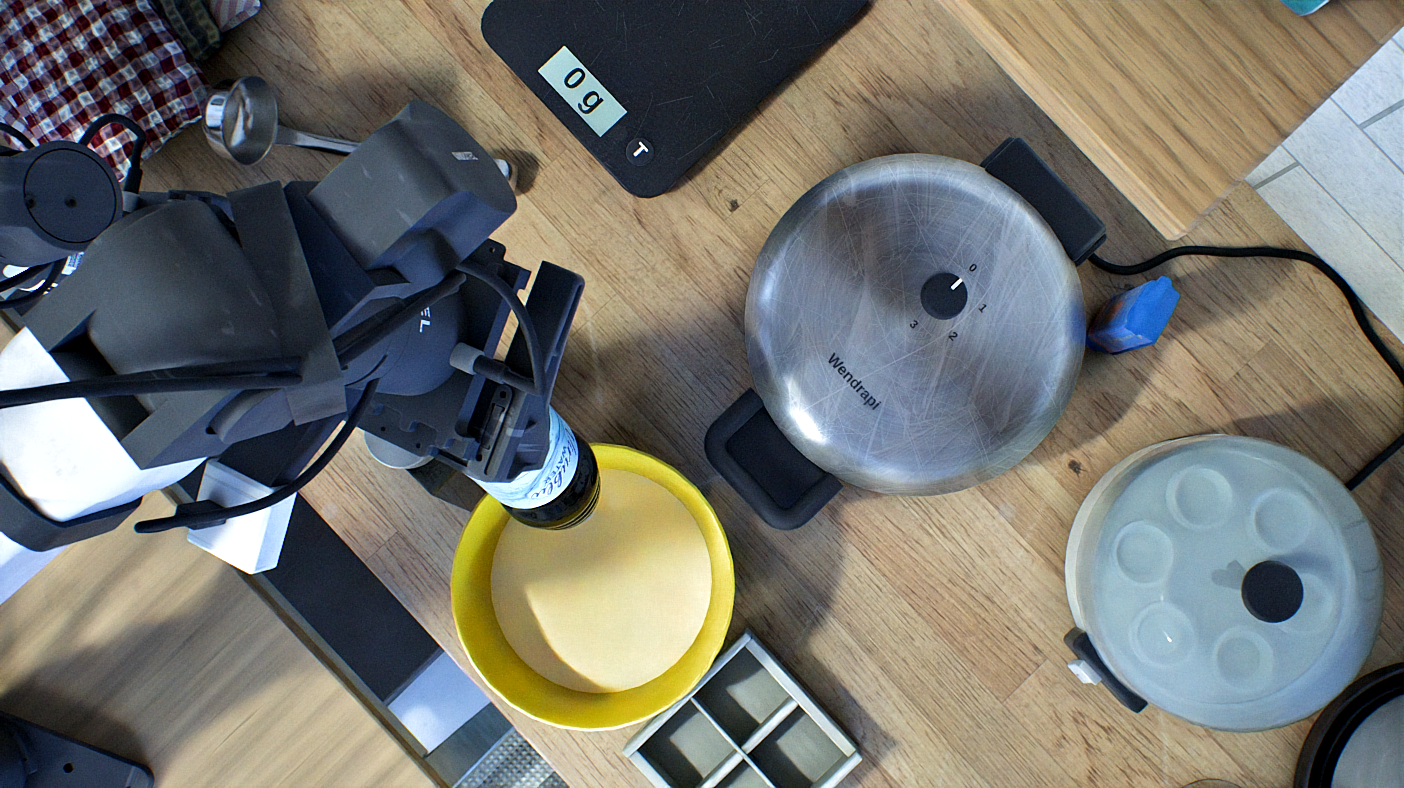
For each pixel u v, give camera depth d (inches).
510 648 39.46
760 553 41.27
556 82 41.28
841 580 41.24
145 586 39.58
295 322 21.67
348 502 41.30
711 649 37.74
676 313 41.65
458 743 43.42
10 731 38.62
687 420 41.48
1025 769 40.96
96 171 32.63
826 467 38.24
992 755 40.98
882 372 37.56
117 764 38.92
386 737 39.37
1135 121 20.09
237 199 22.71
